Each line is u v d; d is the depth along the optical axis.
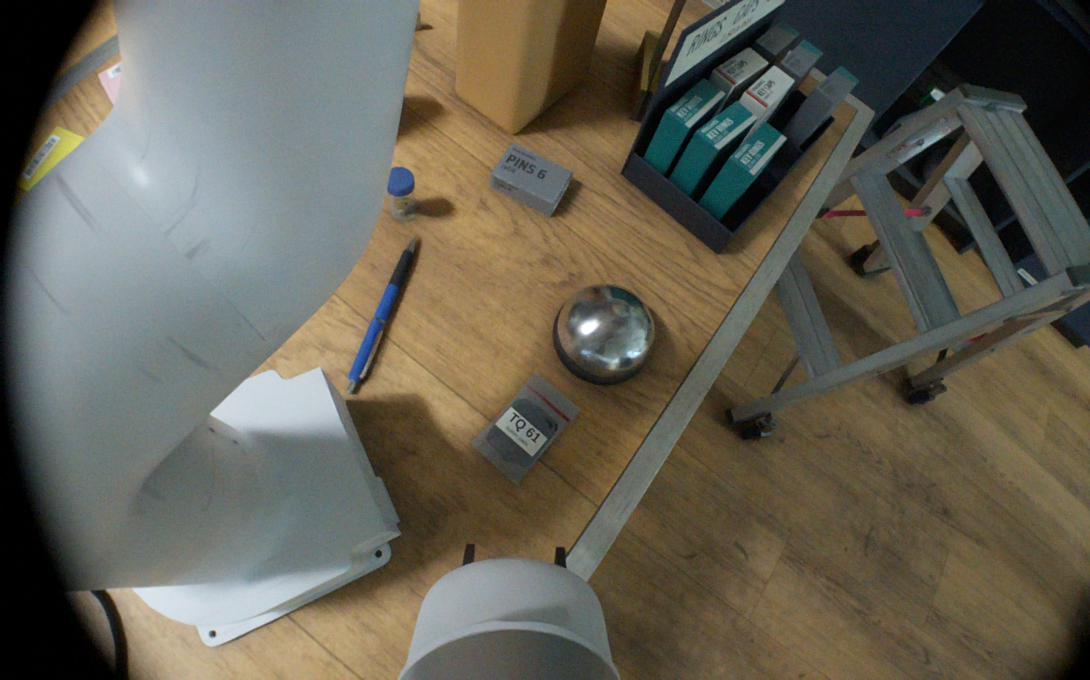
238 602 0.240
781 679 1.105
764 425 1.242
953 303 1.312
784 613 1.169
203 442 0.176
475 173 0.471
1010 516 1.429
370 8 0.067
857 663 1.156
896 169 1.798
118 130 0.106
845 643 1.170
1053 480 1.528
